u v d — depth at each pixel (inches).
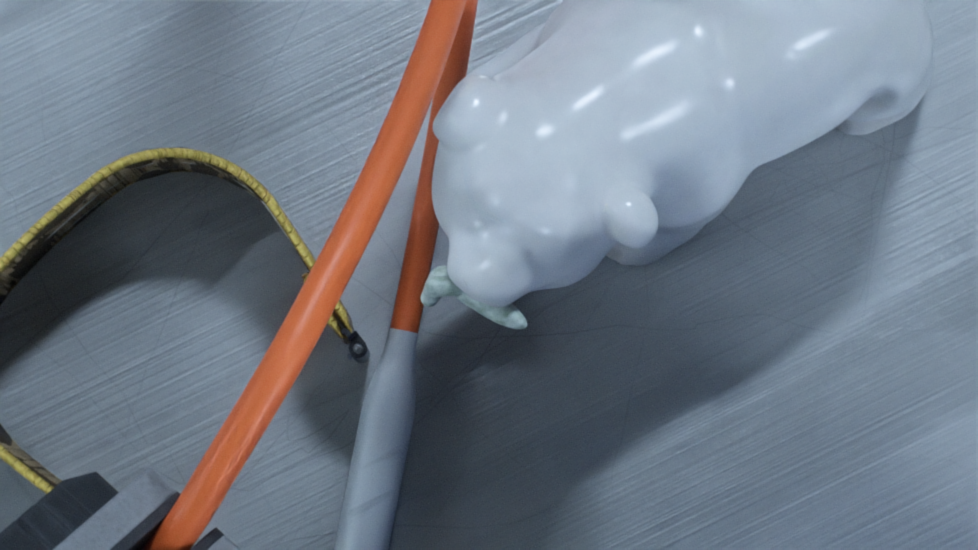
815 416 20.12
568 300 20.17
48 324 20.09
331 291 14.58
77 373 20.07
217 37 20.29
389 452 19.71
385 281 20.16
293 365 14.40
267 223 20.18
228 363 20.09
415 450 20.06
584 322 20.16
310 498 20.02
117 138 20.22
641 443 20.09
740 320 20.18
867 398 20.14
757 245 20.22
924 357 20.17
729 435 20.10
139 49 20.28
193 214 20.18
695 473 20.08
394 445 19.72
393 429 19.72
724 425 20.11
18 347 20.08
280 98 20.26
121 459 20.02
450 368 20.11
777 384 20.14
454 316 20.15
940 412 20.14
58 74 20.25
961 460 20.11
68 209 19.27
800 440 20.11
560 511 20.04
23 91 20.24
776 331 20.17
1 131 20.21
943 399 20.15
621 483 20.06
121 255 20.15
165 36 20.29
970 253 20.24
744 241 20.22
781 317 20.18
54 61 20.26
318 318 14.49
